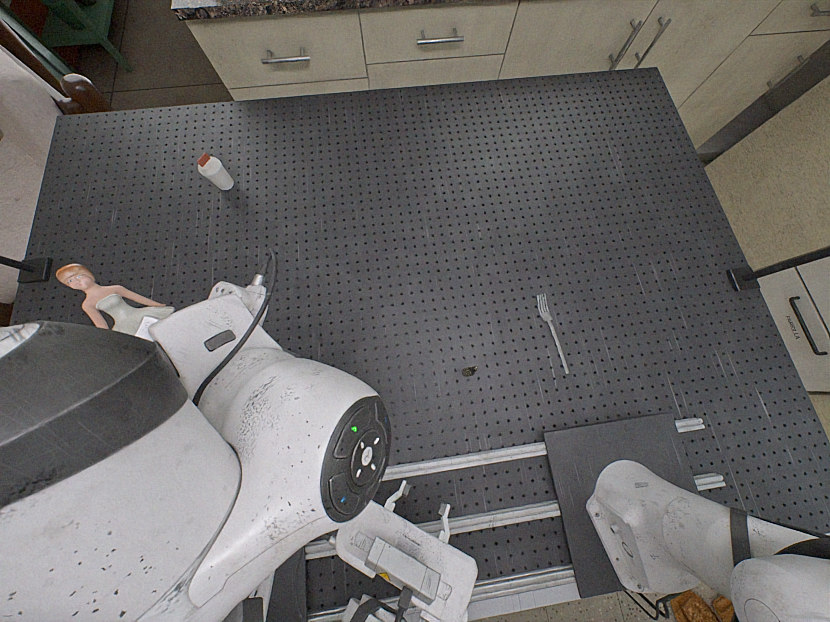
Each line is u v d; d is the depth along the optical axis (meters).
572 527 0.559
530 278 0.718
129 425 0.109
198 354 0.217
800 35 0.987
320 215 0.749
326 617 0.518
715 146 1.578
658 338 0.687
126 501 0.107
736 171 1.391
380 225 0.746
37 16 1.588
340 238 0.734
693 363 0.674
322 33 0.795
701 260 0.743
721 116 1.298
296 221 0.743
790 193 1.213
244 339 0.220
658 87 0.893
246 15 0.717
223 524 0.140
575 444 0.597
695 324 0.698
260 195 0.760
